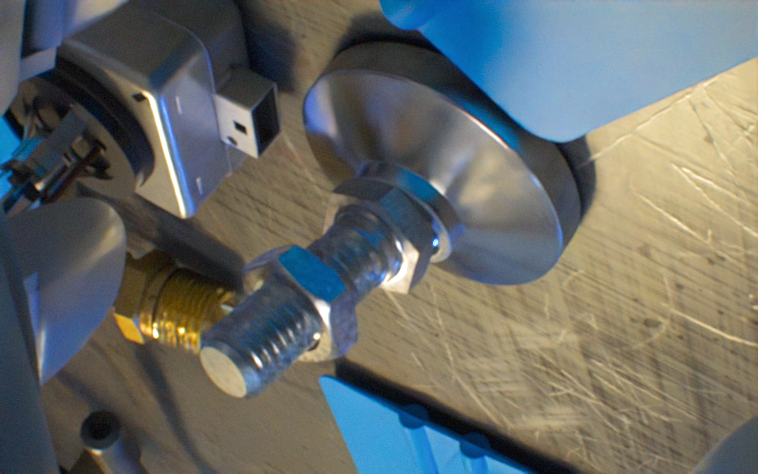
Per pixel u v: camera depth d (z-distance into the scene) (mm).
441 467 308
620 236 191
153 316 297
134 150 203
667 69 146
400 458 321
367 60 182
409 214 182
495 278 205
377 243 181
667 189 174
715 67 141
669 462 243
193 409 434
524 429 273
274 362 168
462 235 191
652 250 188
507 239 189
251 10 202
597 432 252
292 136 228
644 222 184
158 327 299
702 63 142
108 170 213
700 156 164
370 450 332
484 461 285
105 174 215
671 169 170
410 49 180
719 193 167
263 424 394
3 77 118
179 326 296
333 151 199
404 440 307
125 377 458
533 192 179
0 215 73
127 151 201
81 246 173
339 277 176
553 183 179
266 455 424
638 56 147
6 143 312
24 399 60
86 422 407
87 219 179
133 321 299
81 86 196
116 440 405
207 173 219
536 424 267
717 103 153
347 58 187
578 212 188
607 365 226
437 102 175
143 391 458
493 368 257
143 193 225
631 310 206
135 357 425
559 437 265
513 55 162
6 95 121
